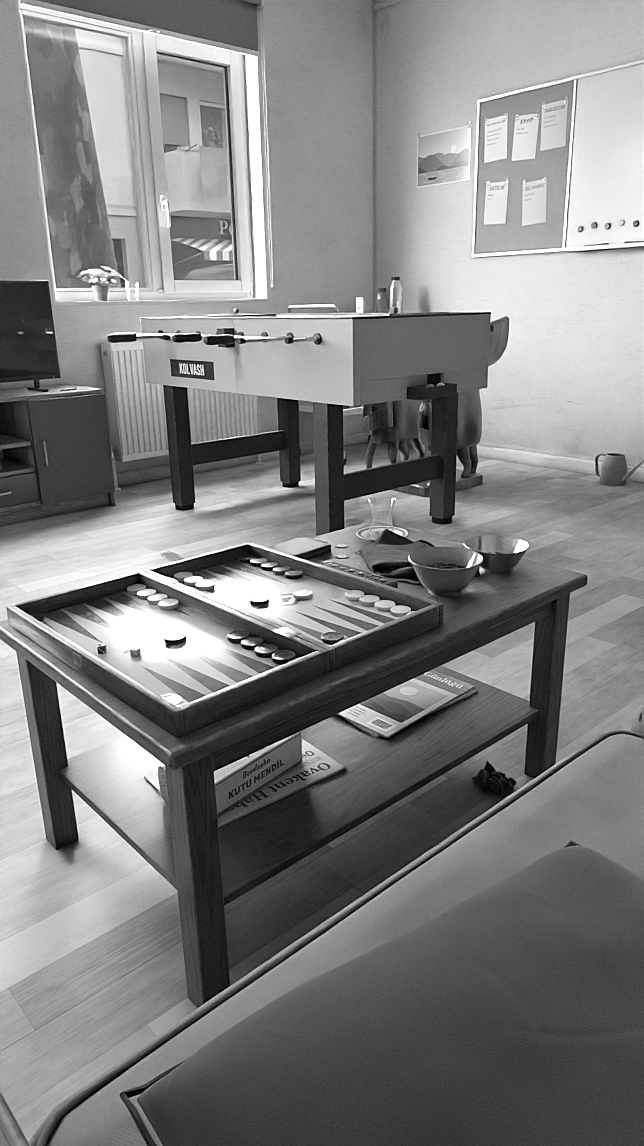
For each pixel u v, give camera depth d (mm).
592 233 4007
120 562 3002
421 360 2881
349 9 4579
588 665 2078
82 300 4046
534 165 4155
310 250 4785
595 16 3767
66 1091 978
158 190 4162
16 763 1687
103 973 1150
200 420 4395
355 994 439
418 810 1502
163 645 1180
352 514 3609
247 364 3092
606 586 2642
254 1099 392
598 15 3756
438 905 645
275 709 1005
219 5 4032
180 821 987
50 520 3620
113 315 4049
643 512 3536
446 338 2945
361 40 4684
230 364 3175
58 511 3710
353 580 1375
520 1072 383
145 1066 526
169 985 1127
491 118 4277
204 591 1400
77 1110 507
